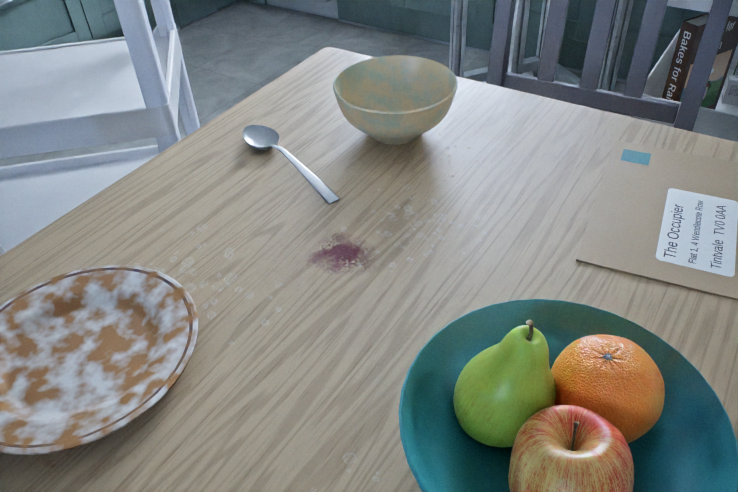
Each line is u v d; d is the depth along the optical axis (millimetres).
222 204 707
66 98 1422
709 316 554
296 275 616
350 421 490
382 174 738
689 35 1311
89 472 466
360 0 2871
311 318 572
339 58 978
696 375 454
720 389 497
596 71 1225
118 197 726
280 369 530
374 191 714
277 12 3123
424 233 655
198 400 510
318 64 965
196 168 764
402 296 588
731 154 739
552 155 753
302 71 949
